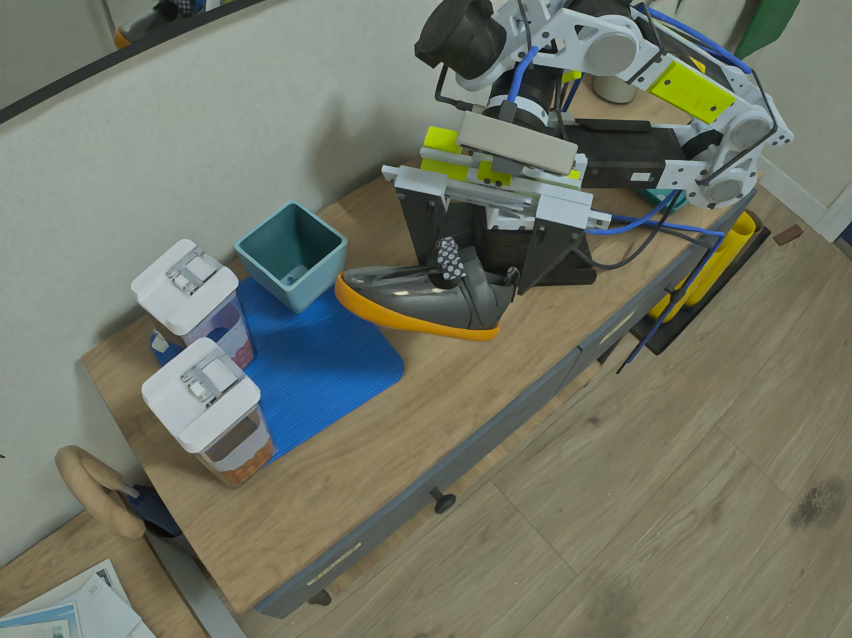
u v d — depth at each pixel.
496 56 0.470
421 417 0.614
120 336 0.640
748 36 1.310
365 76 0.665
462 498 1.364
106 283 0.614
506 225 0.643
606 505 1.369
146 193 0.570
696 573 1.288
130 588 0.801
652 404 1.513
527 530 1.331
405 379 0.635
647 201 0.794
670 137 0.593
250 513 0.552
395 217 0.749
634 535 1.334
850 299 1.745
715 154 0.566
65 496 0.835
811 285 1.761
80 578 0.793
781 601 1.251
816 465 1.439
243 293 0.674
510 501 1.365
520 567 1.287
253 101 0.582
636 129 0.593
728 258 1.425
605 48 0.443
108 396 0.602
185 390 0.457
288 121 0.636
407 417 0.613
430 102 0.784
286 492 0.565
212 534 0.538
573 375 0.797
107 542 0.832
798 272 1.785
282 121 0.630
